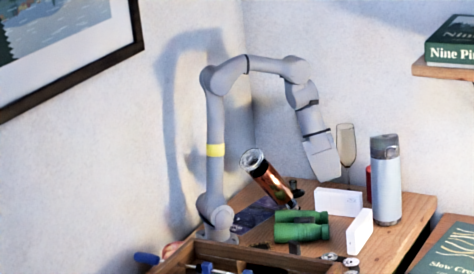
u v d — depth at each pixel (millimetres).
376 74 2438
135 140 2117
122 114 2055
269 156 2704
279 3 2466
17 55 1686
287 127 2632
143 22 2085
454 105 2382
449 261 2242
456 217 2477
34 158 1786
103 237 2042
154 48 2142
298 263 1988
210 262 2092
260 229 2375
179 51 2248
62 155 1870
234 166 2596
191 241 2086
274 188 2321
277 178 2314
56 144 1847
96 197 2000
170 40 2203
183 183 2345
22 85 1711
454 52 2005
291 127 2627
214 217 2214
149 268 2239
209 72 2113
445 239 2349
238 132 2593
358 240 2217
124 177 2093
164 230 2285
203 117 2399
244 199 2552
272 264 2021
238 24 2513
